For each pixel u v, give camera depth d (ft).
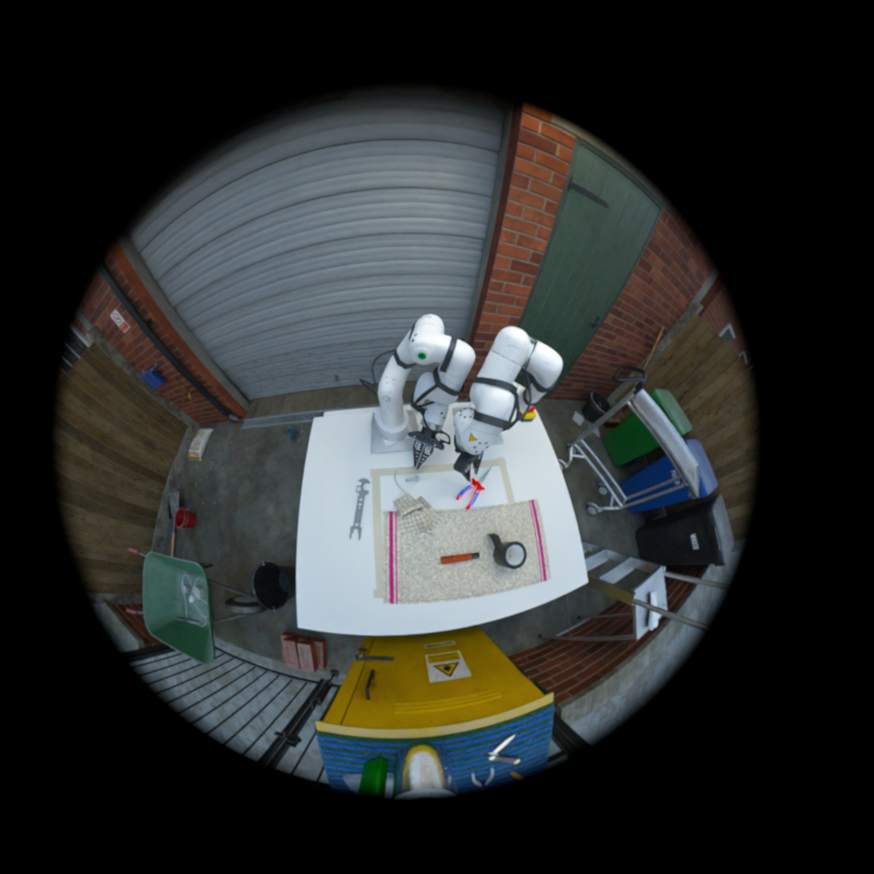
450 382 1.524
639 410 2.155
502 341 1.097
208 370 4.003
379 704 0.883
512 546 1.803
